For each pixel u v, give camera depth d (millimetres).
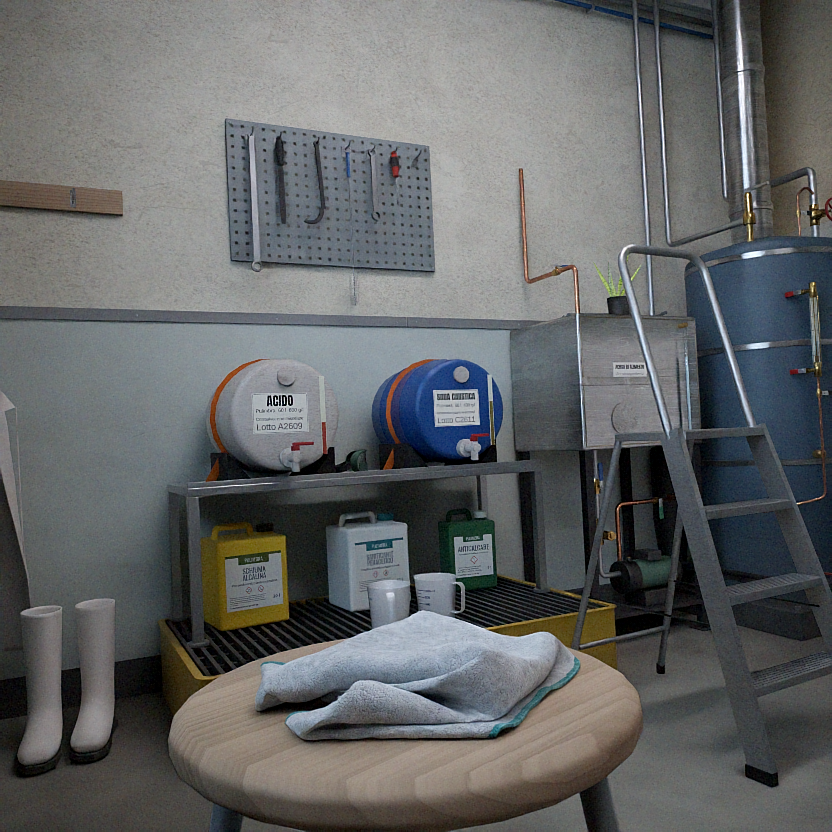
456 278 3112
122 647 2510
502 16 3264
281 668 506
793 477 2981
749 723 1729
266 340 2761
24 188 2427
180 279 2640
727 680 1782
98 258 2529
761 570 3032
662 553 3394
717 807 1602
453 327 3090
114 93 2573
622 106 3531
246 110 2766
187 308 2646
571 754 422
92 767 1962
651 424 2913
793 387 2985
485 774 399
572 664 568
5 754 2076
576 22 3436
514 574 3171
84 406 2492
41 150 2469
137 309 2575
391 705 445
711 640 2840
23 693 2381
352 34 2959
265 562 2403
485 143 3200
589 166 3432
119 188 2567
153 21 2638
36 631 2075
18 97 2447
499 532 3148
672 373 2970
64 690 2431
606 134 3483
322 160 2864
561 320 2867
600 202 3451
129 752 2048
